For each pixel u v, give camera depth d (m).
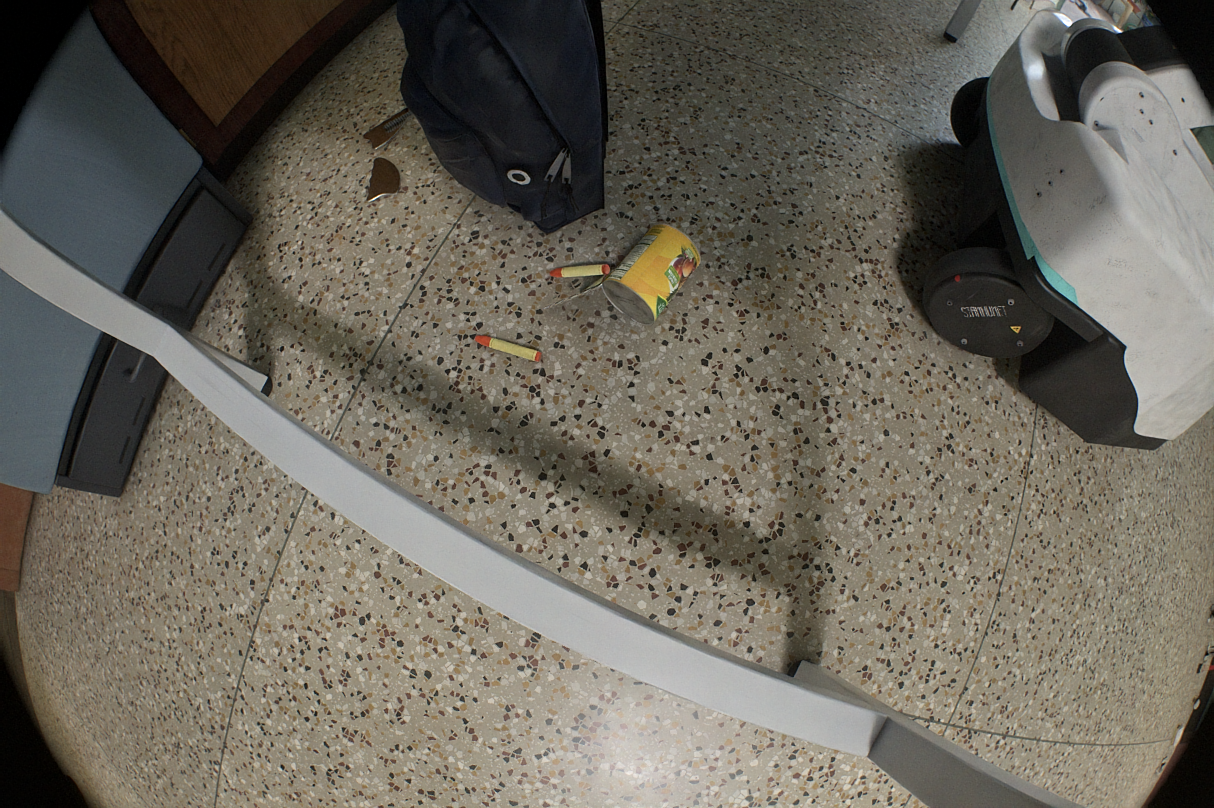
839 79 0.734
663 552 0.536
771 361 0.592
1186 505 0.529
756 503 0.550
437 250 0.629
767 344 0.597
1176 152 0.211
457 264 0.623
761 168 0.668
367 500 0.332
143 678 0.458
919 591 0.520
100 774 0.359
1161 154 0.237
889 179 0.673
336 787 0.447
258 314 0.609
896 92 0.735
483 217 0.642
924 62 0.774
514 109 0.395
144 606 0.491
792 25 0.778
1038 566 0.521
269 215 0.654
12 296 0.218
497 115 0.403
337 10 0.645
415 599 0.519
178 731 0.441
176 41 0.377
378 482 0.336
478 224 0.639
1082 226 0.299
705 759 0.474
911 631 0.508
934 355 0.597
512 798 0.458
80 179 0.272
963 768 0.190
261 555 0.524
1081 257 0.315
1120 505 0.538
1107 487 0.547
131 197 0.367
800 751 0.473
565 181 0.524
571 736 0.481
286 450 0.340
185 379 0.355
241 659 0.486
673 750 0.477
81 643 0.453
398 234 0.637
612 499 0.551
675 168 0.665
